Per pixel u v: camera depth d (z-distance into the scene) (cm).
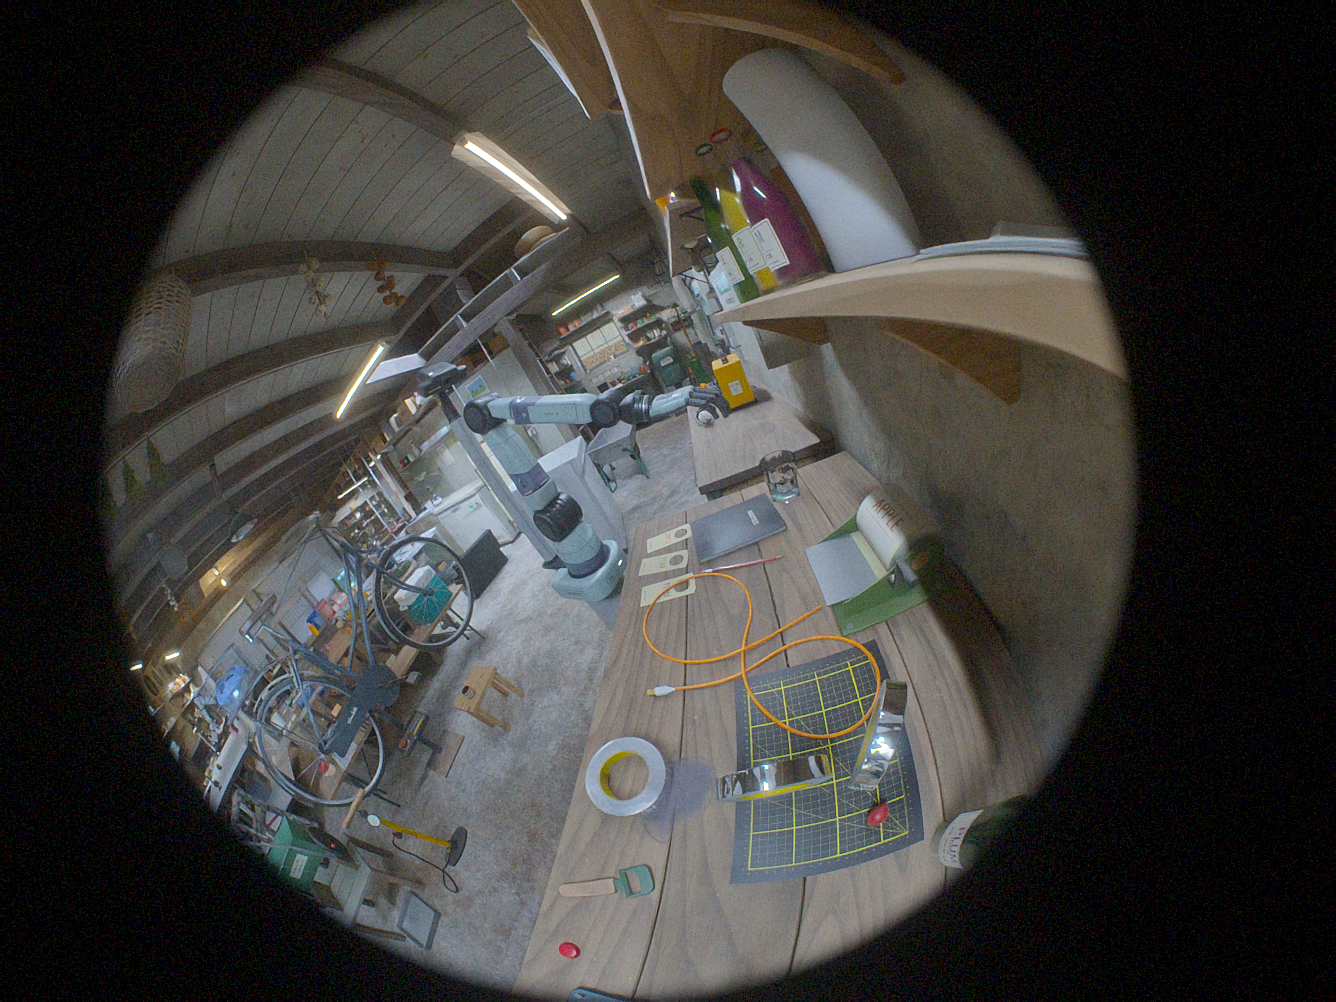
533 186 113.2
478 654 199.8
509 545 364.1
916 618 27.0
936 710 15.7
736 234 30.2
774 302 21.6
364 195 66.1
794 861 10.8
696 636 48.0
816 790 17.6
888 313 8.4
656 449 400.0
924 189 9.7
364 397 308.0
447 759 114.5
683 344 490.0
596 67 20.3
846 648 31.3
